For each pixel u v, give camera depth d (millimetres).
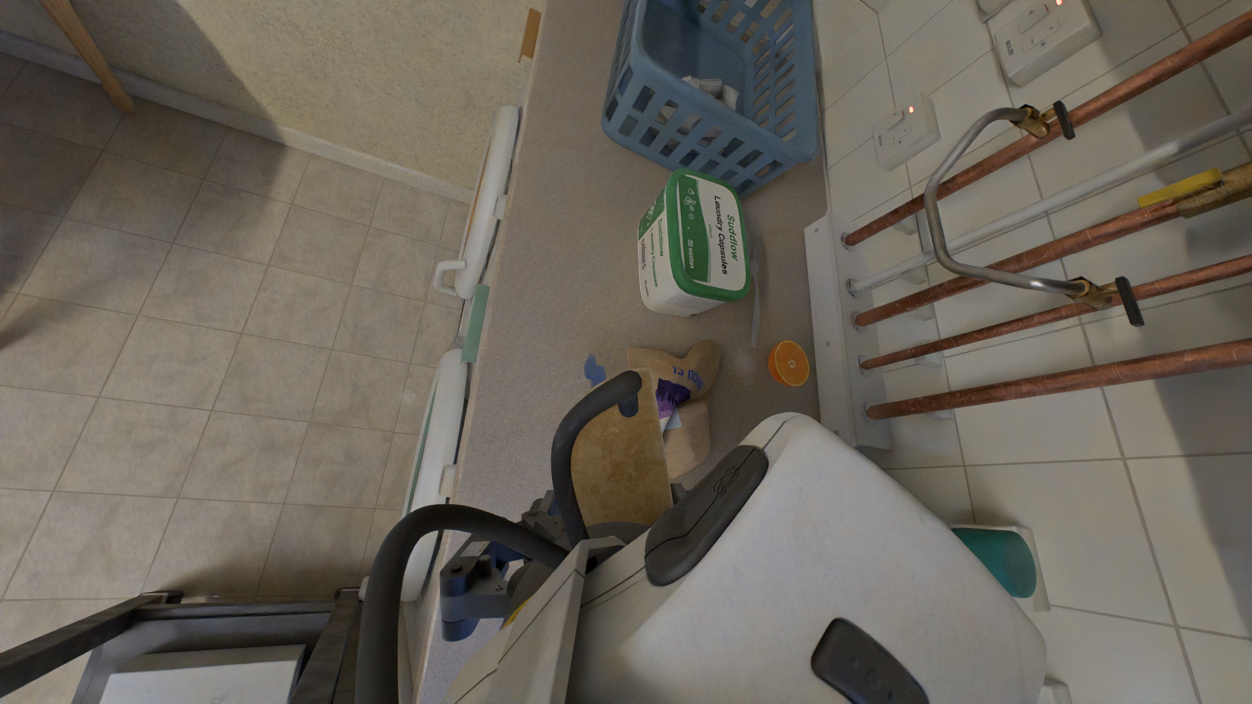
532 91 634
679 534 86
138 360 1041
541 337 534
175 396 1052
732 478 86
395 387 1270
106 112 1146
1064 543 485
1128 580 439
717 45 871
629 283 616
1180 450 427
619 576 87
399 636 820
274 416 1126
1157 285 424
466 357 624
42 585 884
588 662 67
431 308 1377
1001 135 631
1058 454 505
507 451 479
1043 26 580
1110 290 432
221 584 999
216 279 1152
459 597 168
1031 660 79
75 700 735
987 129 650
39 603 876
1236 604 382
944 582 78
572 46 695
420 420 1275
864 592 74
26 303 984
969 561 81
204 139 1228
